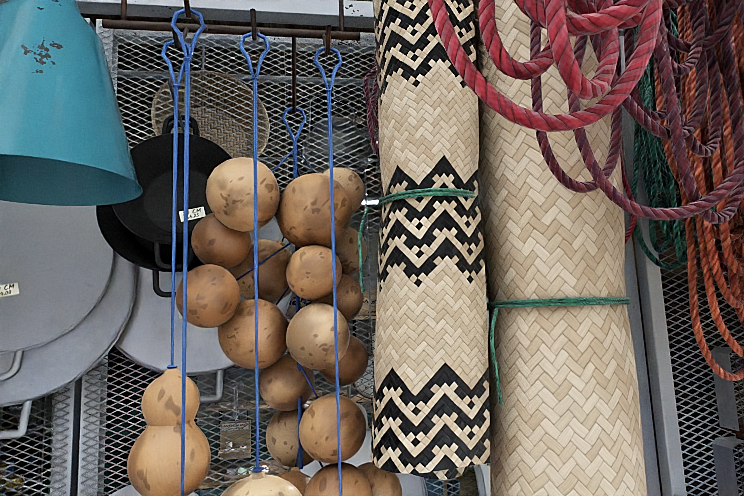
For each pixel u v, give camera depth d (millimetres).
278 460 622
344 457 547
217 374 863
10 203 831
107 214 811
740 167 383
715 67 459
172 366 449
